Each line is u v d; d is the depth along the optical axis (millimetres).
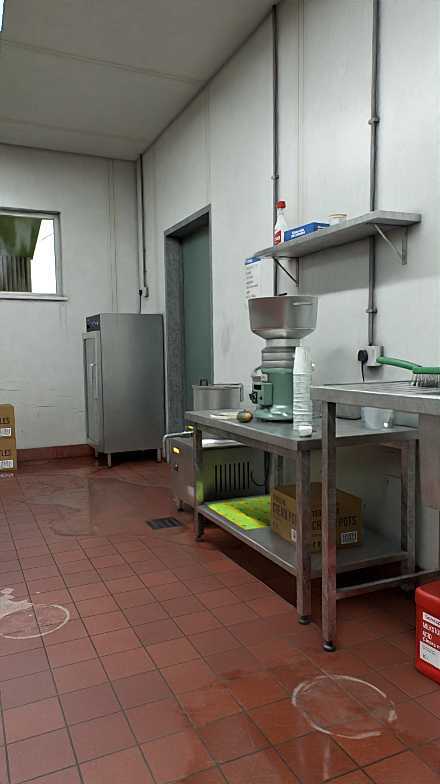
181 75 3945
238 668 1851
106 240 5617
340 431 2237
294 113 3071
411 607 2269
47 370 5465
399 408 1522
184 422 5186
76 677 1818
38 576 2634
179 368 5144
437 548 2281
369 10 2509
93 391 5480
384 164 2457
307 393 2276
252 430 2341
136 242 5742
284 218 3009
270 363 2561
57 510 3722
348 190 2684
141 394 5100
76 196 5473
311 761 1440
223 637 2049
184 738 1528
